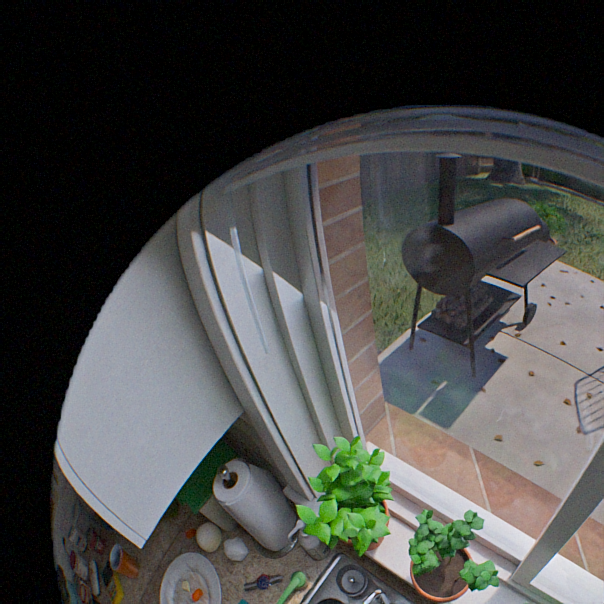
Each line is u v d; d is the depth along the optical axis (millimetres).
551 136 78
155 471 422
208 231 214
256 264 323
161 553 898
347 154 123
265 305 385
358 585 889
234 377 452
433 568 594
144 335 279
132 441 350
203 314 340
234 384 476
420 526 566
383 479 570
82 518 841
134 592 828
